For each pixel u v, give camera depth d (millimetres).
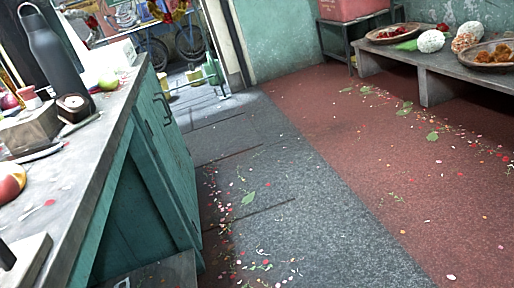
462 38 1747
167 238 1266
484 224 1174
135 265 1283
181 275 1173
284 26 3106
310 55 3257
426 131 1767
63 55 858
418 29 2203
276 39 3136
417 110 1982
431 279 1053
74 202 503
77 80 888
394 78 2478
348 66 2731
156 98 1407
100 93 1151
